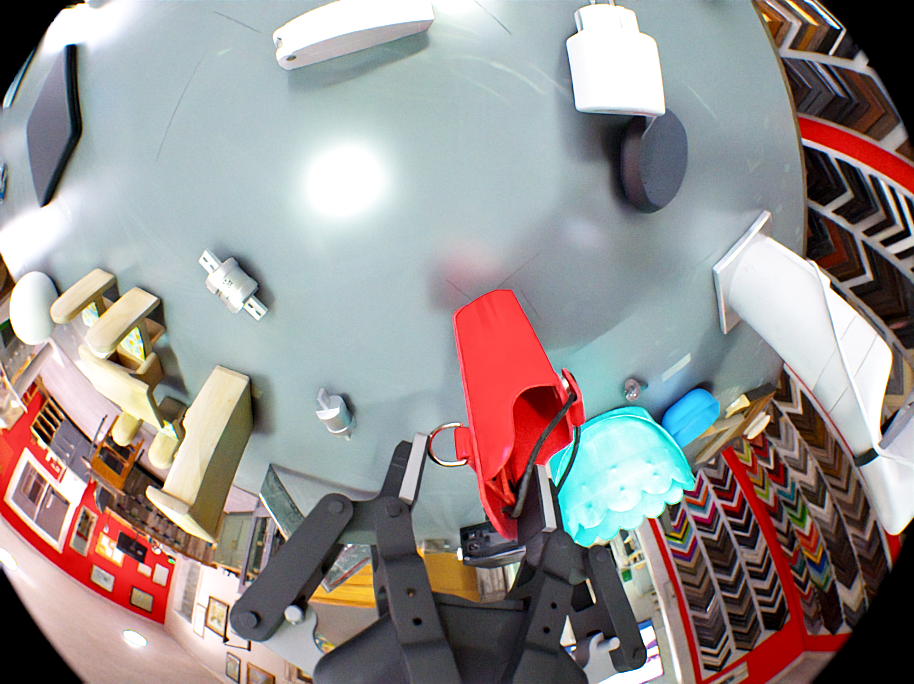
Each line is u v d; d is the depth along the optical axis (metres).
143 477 2.197
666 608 0.958
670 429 0.313
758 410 0.405
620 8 0.063
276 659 1.371
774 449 0.905
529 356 0.143
